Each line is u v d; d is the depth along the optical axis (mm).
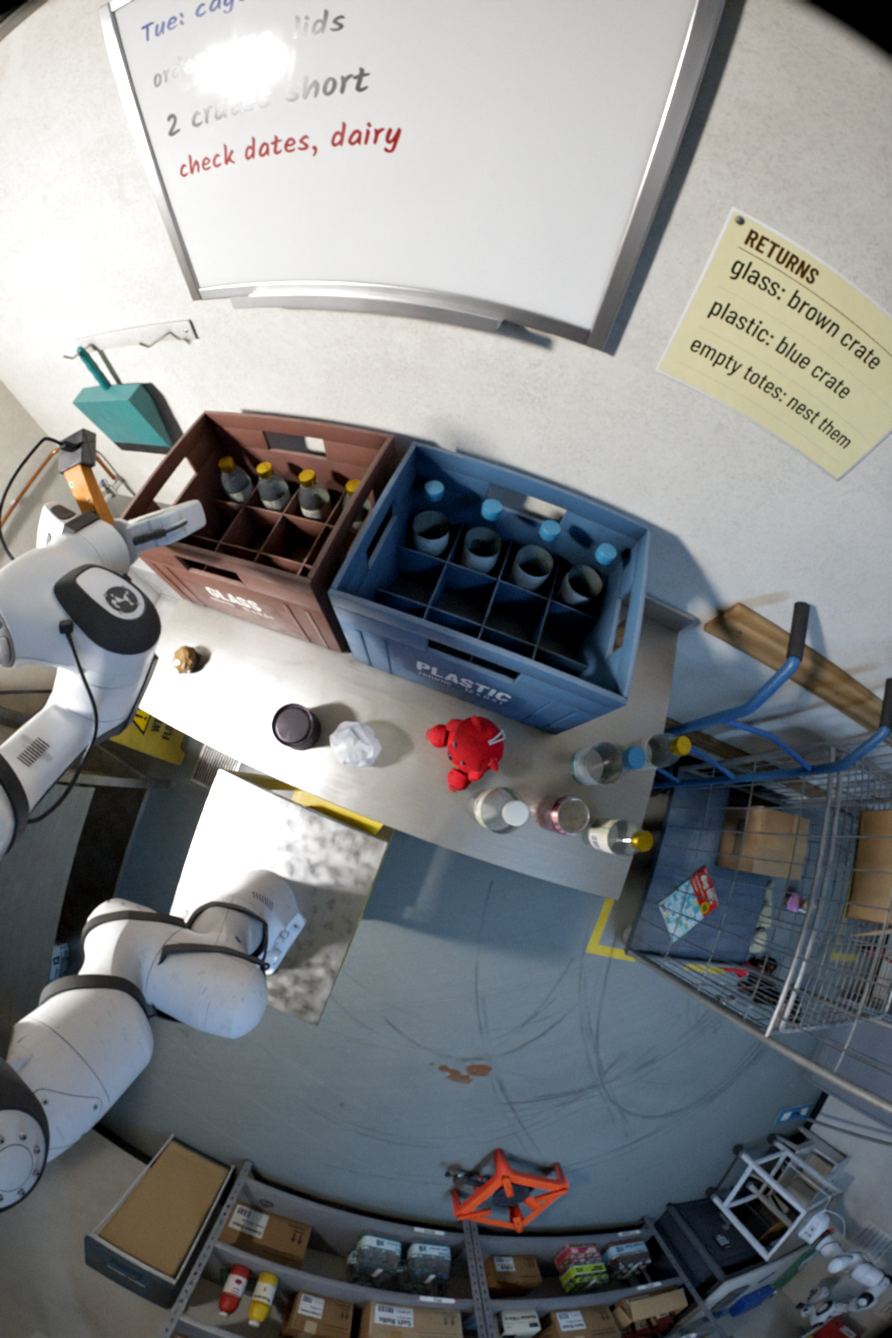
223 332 449
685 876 1274
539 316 319
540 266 263
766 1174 636
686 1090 1122
